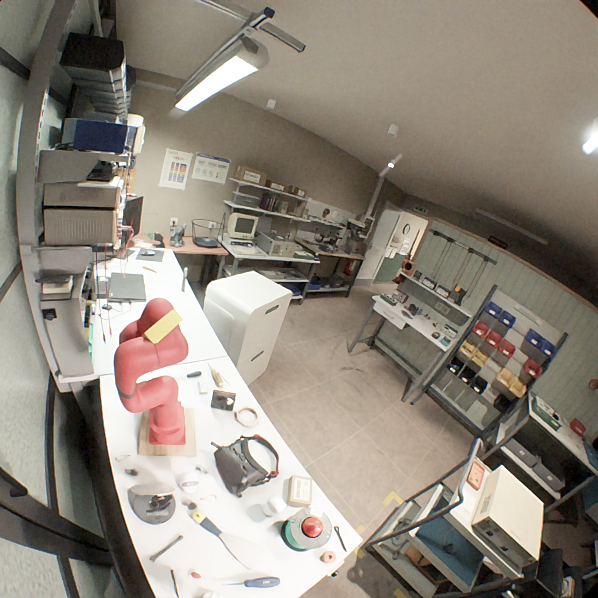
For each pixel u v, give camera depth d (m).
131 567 0.553
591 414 1.039
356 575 0.785
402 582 0.733
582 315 1.223
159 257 1.905
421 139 1.672
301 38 0.834
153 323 0.477
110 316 1.094
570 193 0.894
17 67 0.172
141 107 1.634
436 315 2.481
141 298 1.293
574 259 1.860
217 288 1.464
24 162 0.350
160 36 0.874
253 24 0.452
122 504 0.439
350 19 0.593
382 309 2.483
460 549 0.635
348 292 4.489
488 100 0.715
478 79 0.618
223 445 0.700
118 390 0.442
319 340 2.929
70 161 0.461
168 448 0.652
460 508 0.638
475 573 0.498
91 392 0.935
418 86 0.932
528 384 1.569
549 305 1.496
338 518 0.603
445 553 0.627
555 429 1.070
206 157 2.335
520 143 0.867
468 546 0.643
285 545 0.491
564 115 0.437
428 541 0.695
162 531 0.423
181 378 0.951
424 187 3.454
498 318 1.860
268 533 0.516
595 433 0.956
